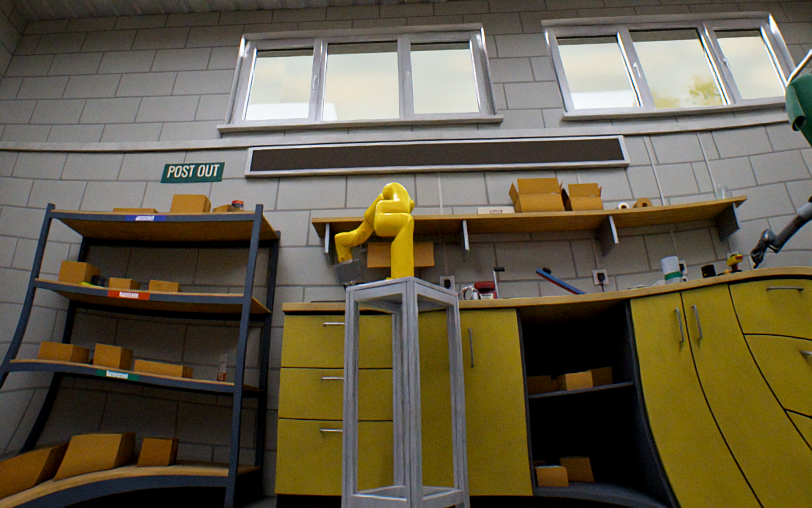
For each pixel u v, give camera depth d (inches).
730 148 130.91
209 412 102.84
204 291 119.54
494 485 72.41
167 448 88.72
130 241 127.08
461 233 119.84
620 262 116.82
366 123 141.49
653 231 120.33
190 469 83.52
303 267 121.58
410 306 73.53
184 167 139.21
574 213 113.78
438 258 120.71
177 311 116.31
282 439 78.74
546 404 99.48
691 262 114.61
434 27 164.25
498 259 119.61
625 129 135.81
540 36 157.74
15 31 170.01
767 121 132.95
